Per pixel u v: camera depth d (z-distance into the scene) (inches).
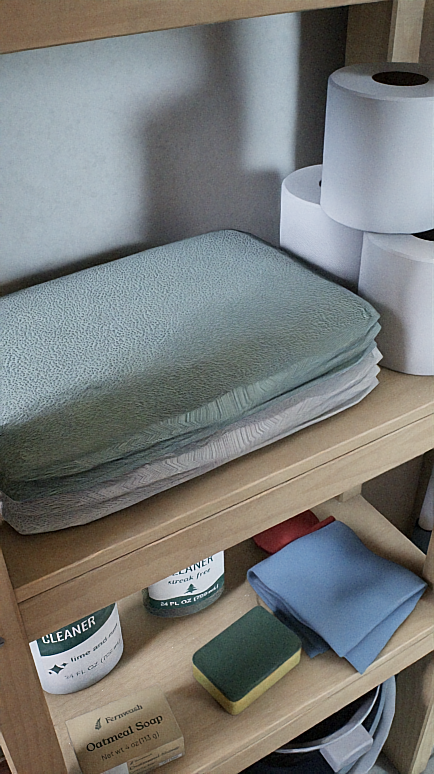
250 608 31.76
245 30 24.52
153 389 18.18
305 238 24.60
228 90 25.35
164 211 26.49
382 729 32.79
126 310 21.05
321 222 23.95
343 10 26.09
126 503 18.24
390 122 19.95
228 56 24.69
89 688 28.85
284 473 19.77
